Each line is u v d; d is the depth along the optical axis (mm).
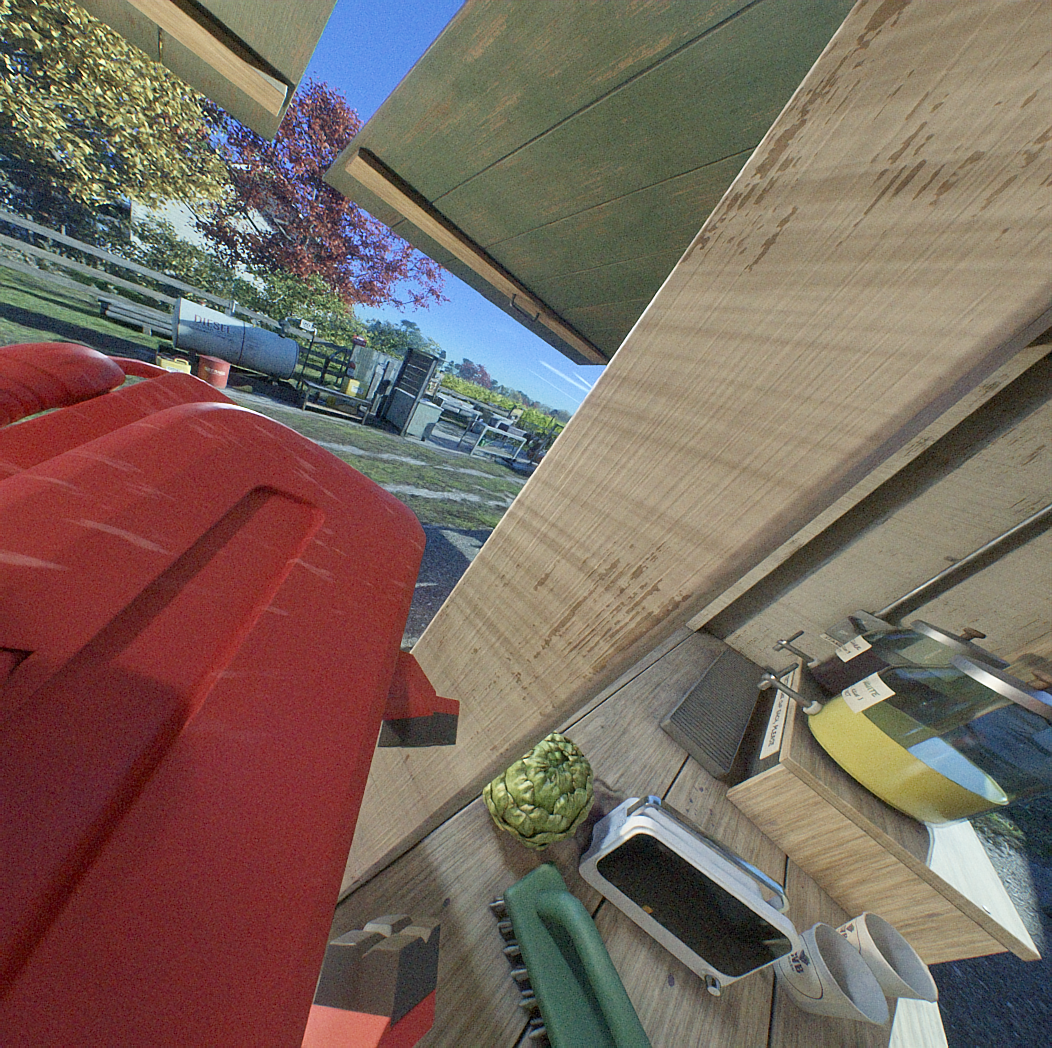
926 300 72
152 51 526
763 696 864
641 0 332
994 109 67
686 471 103
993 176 67
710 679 796
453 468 5176
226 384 4351
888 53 78
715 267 101
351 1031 56
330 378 9667
